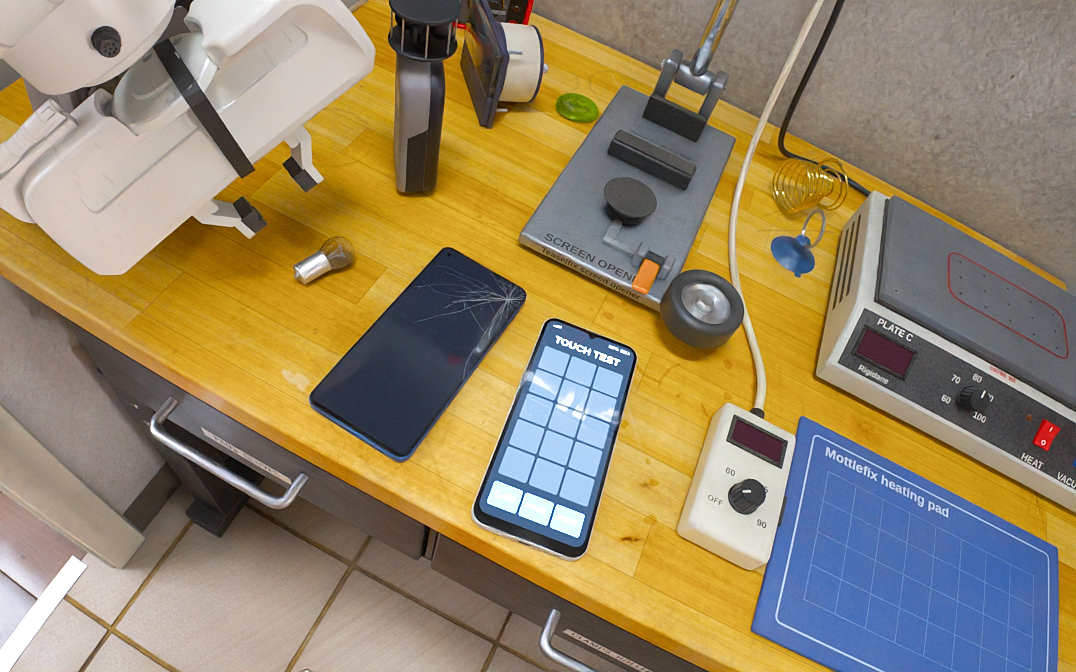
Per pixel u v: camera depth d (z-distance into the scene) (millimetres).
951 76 576
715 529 383
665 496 416
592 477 402
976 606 414
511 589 525
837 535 422
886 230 526
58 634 963
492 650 1121
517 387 436
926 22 551
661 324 496
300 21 306
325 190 495
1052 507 483
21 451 701
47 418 744
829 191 644
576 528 381
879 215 543
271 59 313
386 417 394
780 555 405
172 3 251
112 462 919
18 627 948
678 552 397
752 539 384
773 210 605
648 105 596
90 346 543
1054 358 480
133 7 235
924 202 682
